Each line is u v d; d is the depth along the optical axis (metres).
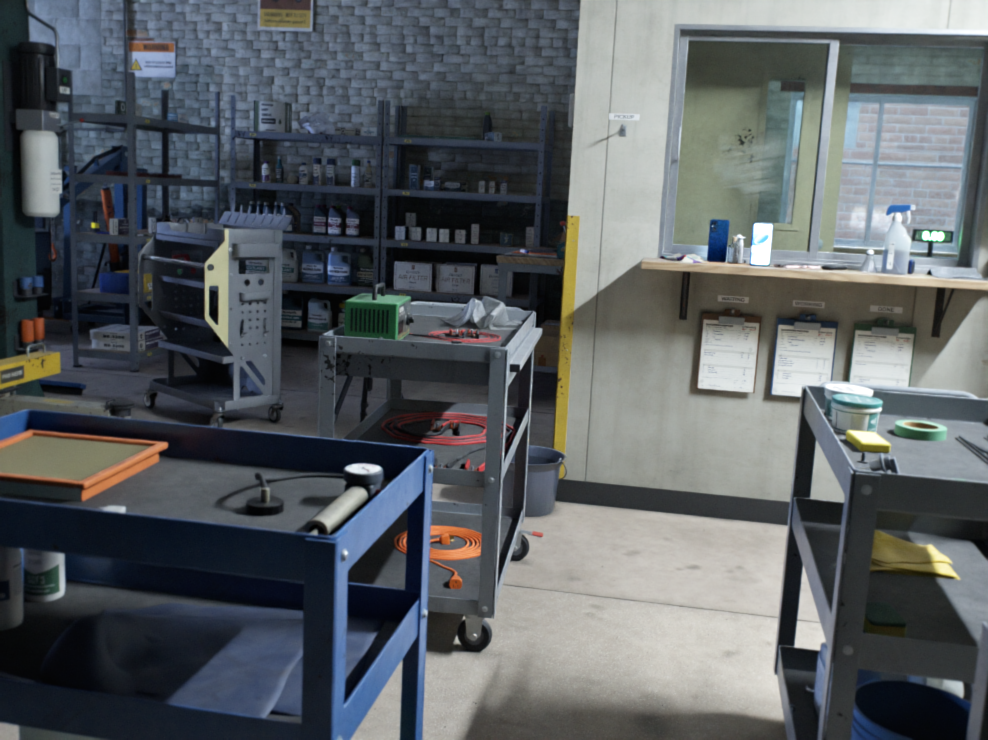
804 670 2.542
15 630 1.621
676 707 2.602
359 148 8.034
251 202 7.965
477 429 3.355
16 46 5.130
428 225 8.025
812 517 2.480
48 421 1.794
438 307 3.531
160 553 1.273
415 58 7.837
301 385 6.471
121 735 1.326
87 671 1.434
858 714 1.866
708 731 2.492
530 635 2.982
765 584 3.475
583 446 4.242
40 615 1.680
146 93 8.300
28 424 1.799
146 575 1.805
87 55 8.348
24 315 5.361
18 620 1.638
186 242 5.230
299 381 6.597
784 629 2.542
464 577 3.041
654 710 2.581
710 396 4.108
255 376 5.283
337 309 8.281
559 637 2.979
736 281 4.017
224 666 1.522
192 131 7.552
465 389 6.606
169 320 5.586
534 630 3.018
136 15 8.212
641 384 4.154
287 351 7.734
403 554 3.206
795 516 2.394
